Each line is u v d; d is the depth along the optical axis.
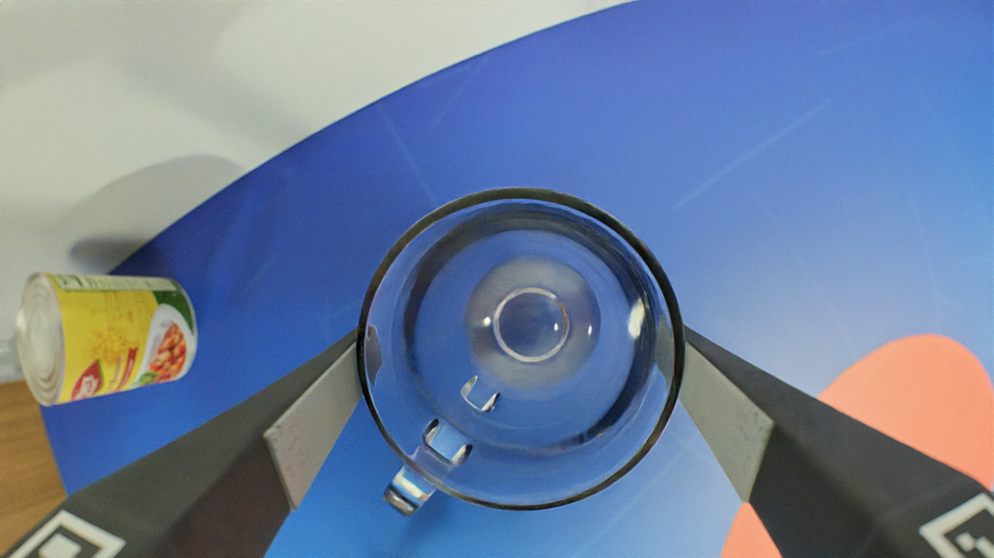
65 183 0.145
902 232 0.164
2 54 0.068
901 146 0.165
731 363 0.073
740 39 0.186
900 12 0.163
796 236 0.178
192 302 0.238
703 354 0.080
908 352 0.160
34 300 0.146
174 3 0.100
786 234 0.179
